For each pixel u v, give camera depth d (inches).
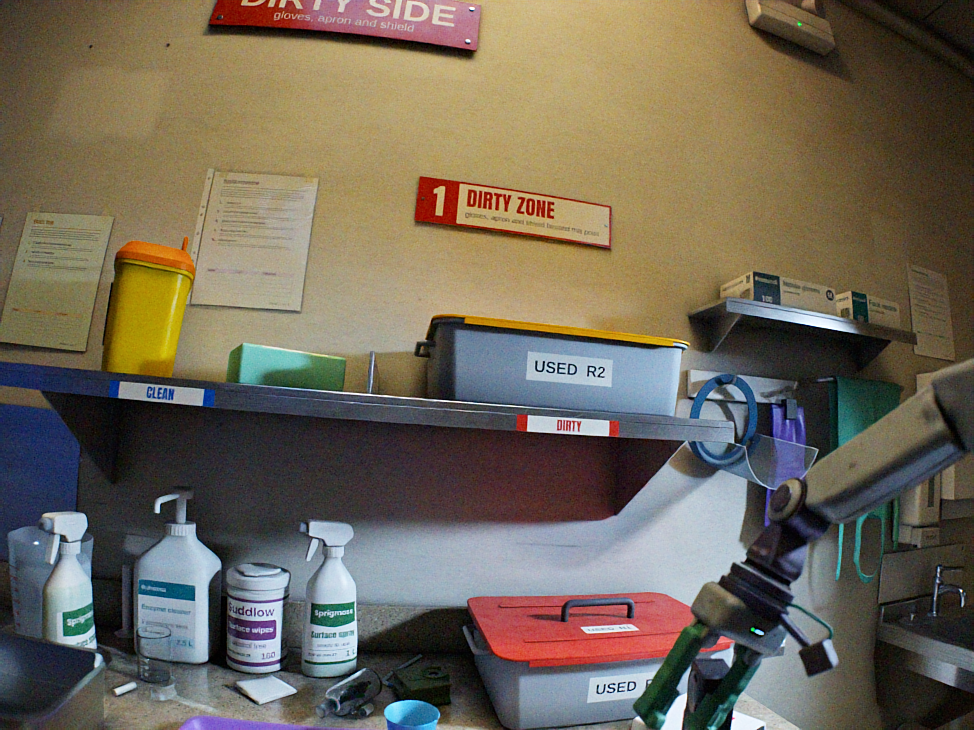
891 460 13.29
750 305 39.72
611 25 47.54
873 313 44.20
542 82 44.91
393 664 33.97
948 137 58.95
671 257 45.45
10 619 27.87
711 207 47.12
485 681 30.94
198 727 21.48
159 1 38.11
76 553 23.55
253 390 25.49
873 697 45.62
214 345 36.58
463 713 27.78
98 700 19.05
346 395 26.47
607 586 40.80
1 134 33.84
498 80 43.99
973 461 45.87
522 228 42.50
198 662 29.16
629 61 47.35
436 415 27.33
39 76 35.01
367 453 38.14
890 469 13.30
